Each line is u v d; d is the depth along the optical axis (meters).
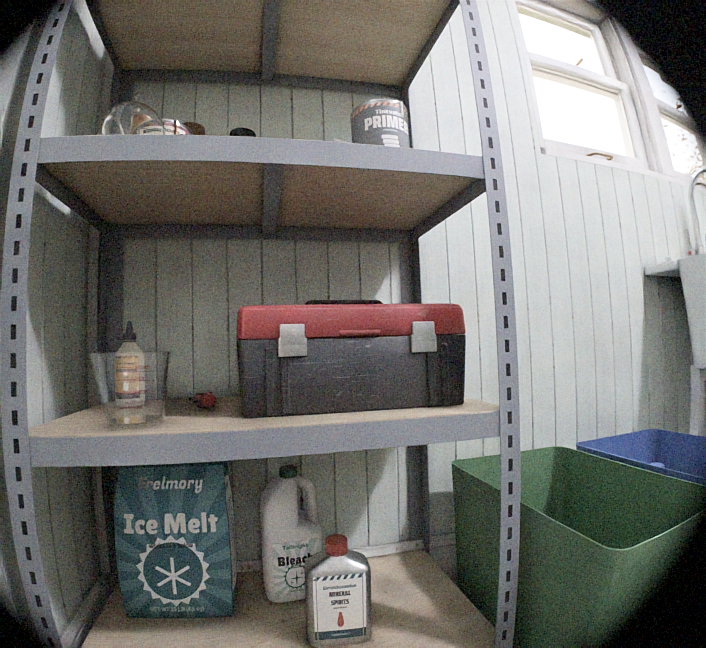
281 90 0.931
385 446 0.534
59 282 0.672
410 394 0.620
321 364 0.592
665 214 1.164
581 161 1.098
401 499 0.927
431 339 0.621
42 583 0.434
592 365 1.058
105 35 0.720
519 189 1.044
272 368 0.574
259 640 0.607
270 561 0.715
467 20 0.605
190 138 0.508
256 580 0.798
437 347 0.629
